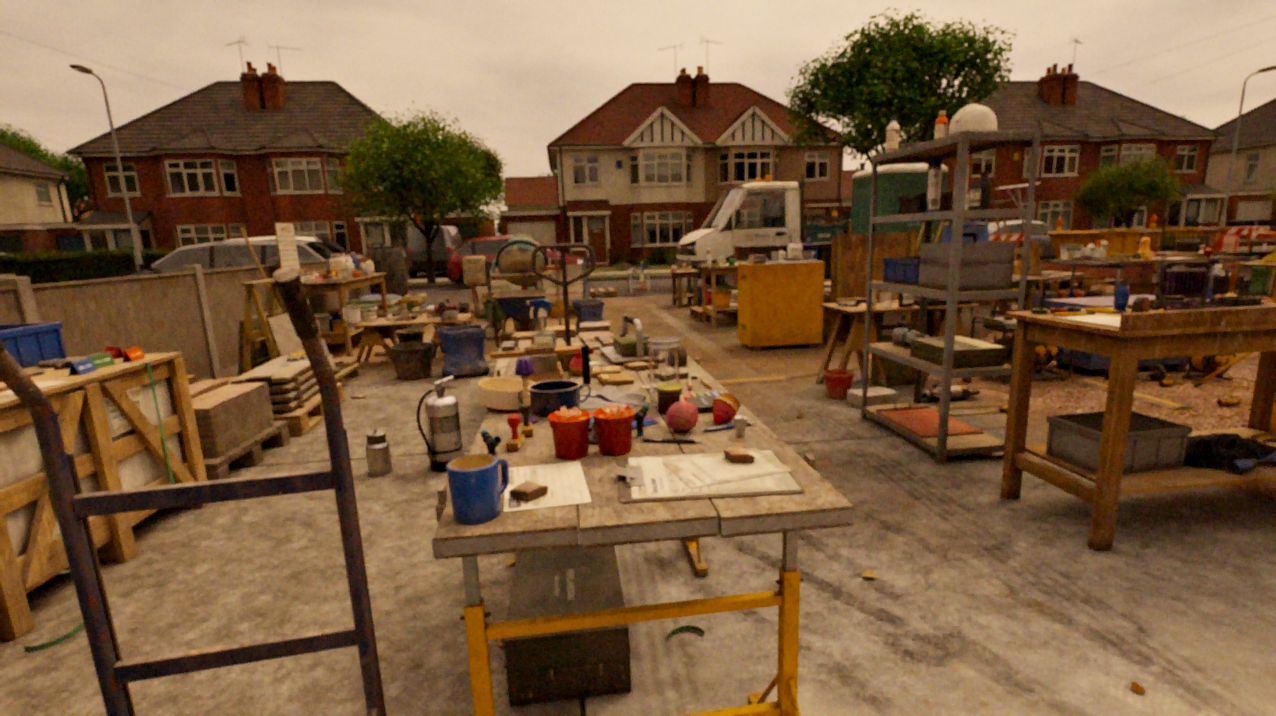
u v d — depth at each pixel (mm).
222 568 2497
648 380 2007
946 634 1948
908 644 1907
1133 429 2773
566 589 1895
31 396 926
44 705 1767
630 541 1016
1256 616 1987
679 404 1444
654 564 2421
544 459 1315
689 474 1192
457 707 1708
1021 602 2101
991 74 18486
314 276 7294
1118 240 14561
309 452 3876
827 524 1047
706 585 2264
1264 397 2962
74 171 45904
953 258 3122
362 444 3999
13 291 3677
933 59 18141
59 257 20445
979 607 2081
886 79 18153
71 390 2382
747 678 1784
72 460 995
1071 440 2640
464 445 3913
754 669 1820
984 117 3123
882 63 18802
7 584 2053
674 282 11443
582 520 1024
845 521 1050
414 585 2327
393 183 17118
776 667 1825
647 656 1891
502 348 4850
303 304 907
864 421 4138
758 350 6746
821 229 13666
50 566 2251
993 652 1859
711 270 8356
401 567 2459
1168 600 2085
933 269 3400
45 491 2227
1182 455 2561
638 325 2245
